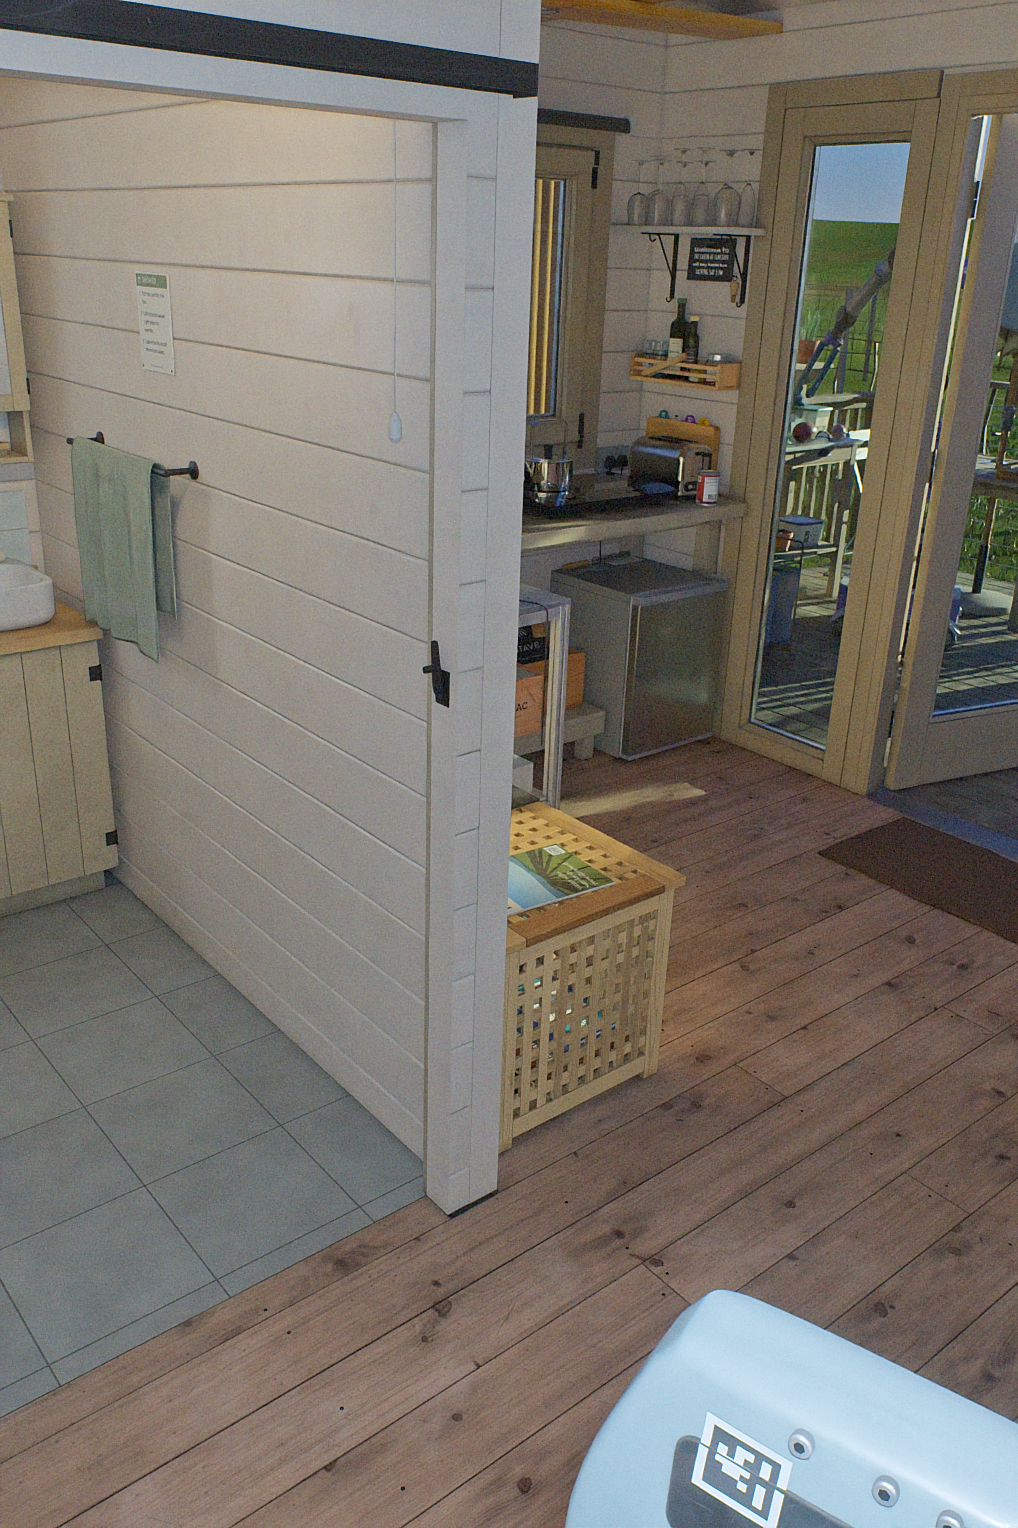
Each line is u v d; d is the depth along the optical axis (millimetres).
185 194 2401
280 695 2548
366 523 2161
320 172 2038
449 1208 2370
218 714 2799
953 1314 2189
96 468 2799
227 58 1440
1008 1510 283
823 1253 2312
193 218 2397
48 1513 1794
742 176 4146
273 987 2894
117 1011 2959
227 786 2848
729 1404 315
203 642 2780
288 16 1469
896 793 4323
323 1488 1845
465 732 2010
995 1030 3005
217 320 2413
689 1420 324
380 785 2318
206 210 2352
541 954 2422
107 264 2737
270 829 2727
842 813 4154
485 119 1679
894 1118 2685
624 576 4490
